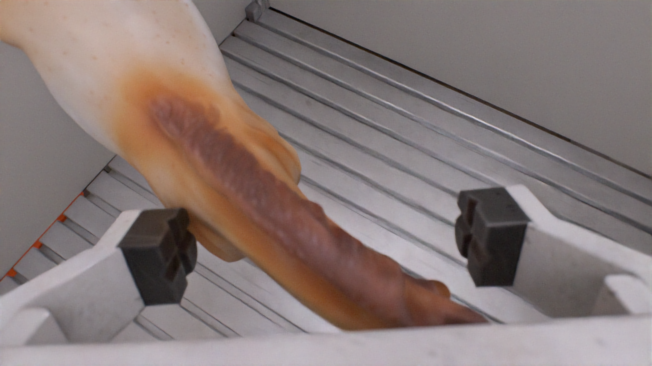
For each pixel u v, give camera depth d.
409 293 0.074
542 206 0.081
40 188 0.412
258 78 0.544
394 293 0.070
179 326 0.401
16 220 0.403
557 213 0.459
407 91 0.544
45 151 0.396
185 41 0.106
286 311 0.408
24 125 0.362
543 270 0.076
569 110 0.467
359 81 0.542
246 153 0.085
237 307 0.410
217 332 0.399
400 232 0.459
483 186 0.472
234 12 0.565
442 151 0.494
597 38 0.382
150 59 0.097
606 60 0.394
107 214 0.455
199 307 0.410
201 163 0.083
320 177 0.477
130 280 0.083
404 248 0.438
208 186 0.084
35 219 0.425
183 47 0.105
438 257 0.435
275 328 0.401
